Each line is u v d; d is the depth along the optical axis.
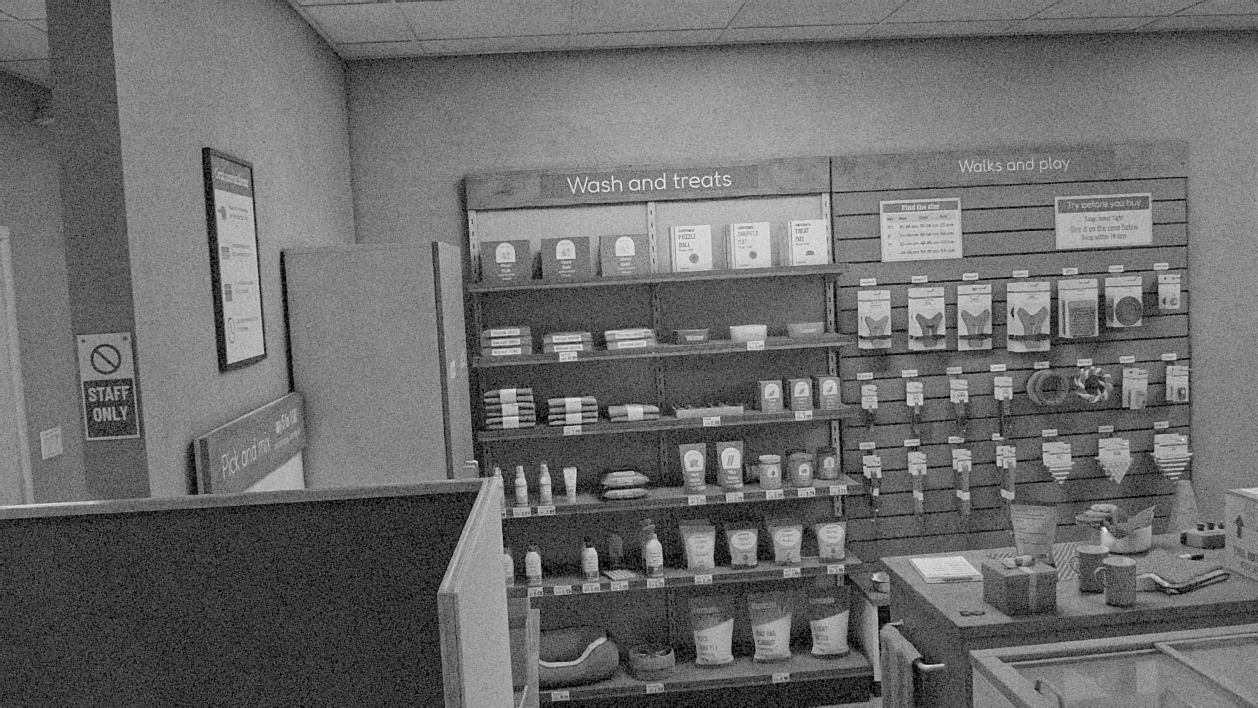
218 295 2.542
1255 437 4.889
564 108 4.544
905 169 4.630
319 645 2.070
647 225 4.562
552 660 4.513
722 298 4.608
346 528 2.056
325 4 3.572
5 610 2.031
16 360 4.216
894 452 4.725
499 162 4.539
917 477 4.653
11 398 4.187
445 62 4.493
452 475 3.287
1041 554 3.003
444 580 1.379
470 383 4.594
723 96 4.592
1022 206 4.704
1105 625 2.645
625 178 4.510
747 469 4.479
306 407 3.236
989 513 4.779
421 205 4.526
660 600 4.679
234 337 2.650
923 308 4.584
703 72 4.579
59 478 4.555
